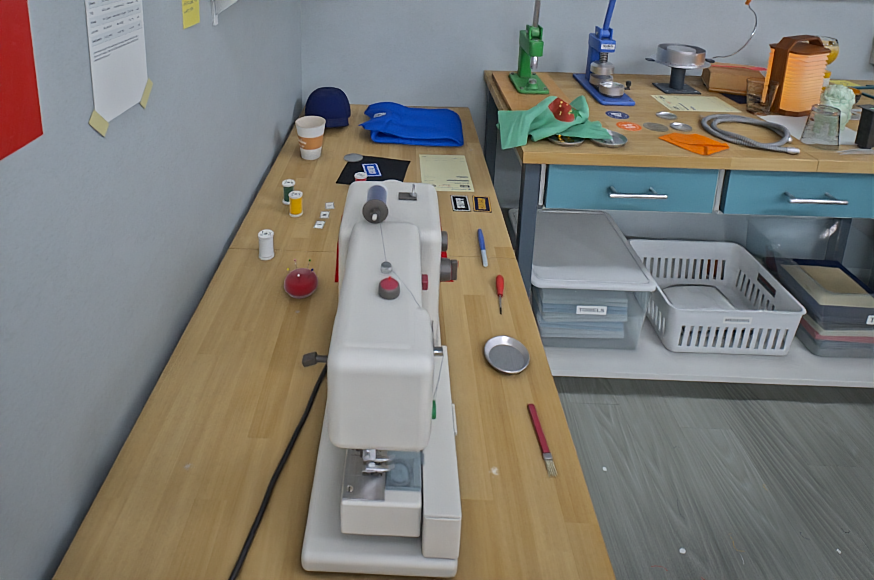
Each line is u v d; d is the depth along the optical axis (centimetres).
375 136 172.3
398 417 54.3
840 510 136.2
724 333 168.9
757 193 134.7
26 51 54.8
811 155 133.3
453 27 199.3
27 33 54.8
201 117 104.1
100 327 70.5
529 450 73.6
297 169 152.0
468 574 59.6
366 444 55.1
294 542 62.2
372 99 206.1
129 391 78.5
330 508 63.1
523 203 138.3
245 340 91.3
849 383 155.7
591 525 64.7
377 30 200.2
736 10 195.3
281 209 131.5
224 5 108.4
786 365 160.7
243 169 132.5
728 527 131.8
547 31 198.7
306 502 66.5
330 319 96.4
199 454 72.0
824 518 134.3
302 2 198.6
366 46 201.6
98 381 70.3
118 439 75.7
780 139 142.6
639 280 160.5
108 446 73.1
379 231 74.3
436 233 77.2
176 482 68.5
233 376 84.2
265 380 83.6
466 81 203.6
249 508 65.7
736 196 135.0
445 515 57.1
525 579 59.3
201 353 88.4
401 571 58.3
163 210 88.4
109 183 71.8
